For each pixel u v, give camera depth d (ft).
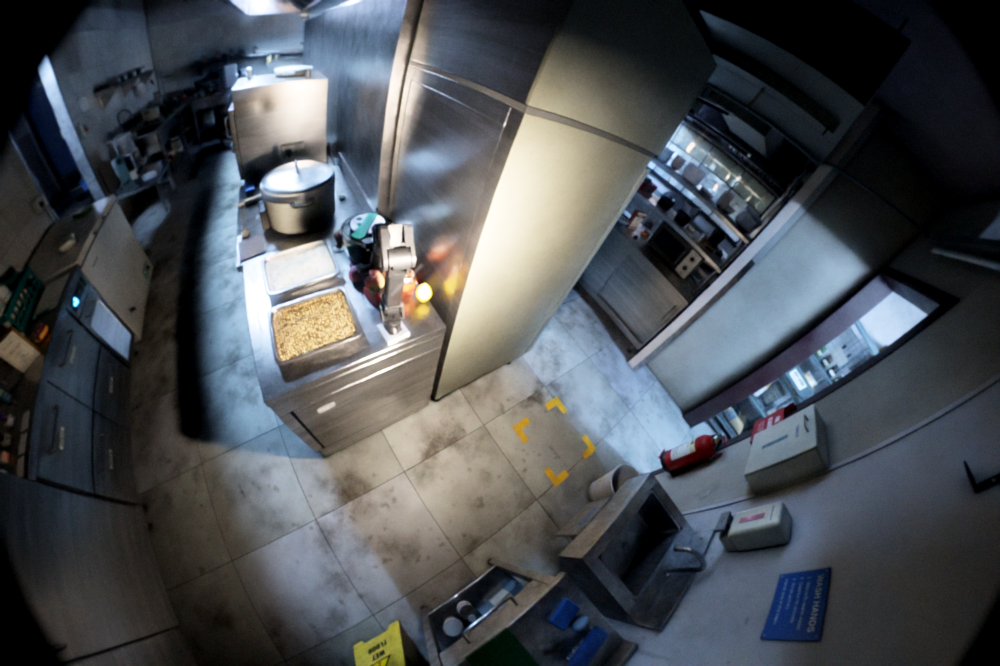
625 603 2.291
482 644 1.777
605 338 9.060
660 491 3.257
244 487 3.519
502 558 4.605
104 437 1.697
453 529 4.653
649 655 1.668
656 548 2.964
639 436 7.321
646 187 7.509
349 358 2.875
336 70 3.886
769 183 7.983
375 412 4.213
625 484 3.678
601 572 2.454
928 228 1.648
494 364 6.065
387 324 3.038
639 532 3.289
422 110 2.508
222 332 4.730
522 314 4.797
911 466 0.871
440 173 2.699
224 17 4.330
